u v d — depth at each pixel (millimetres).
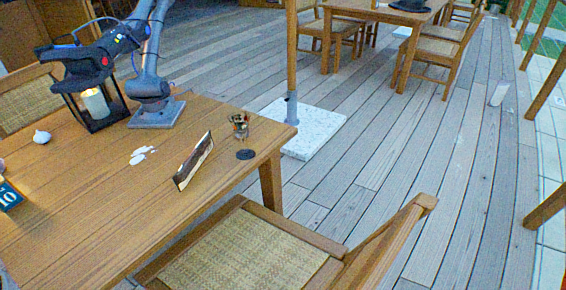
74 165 690
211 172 676
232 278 725
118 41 584
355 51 2820
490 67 2867
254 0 4855
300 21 4111
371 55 3023
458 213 1361
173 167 689
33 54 2680
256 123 834
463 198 1455
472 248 1186
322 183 1565
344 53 3060
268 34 3609
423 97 2303
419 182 1549
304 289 696
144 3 709
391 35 3622
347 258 737
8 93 977
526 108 2180
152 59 783
